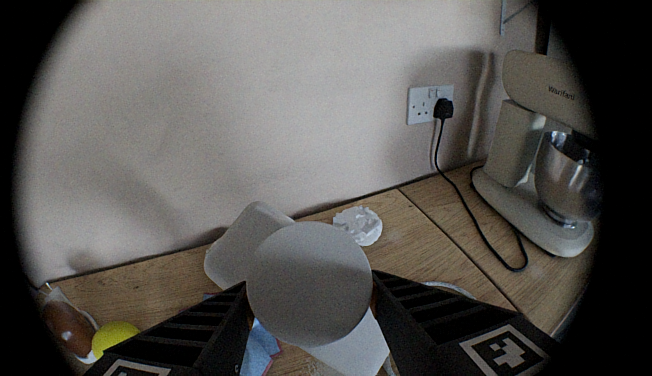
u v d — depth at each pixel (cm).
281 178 48.6
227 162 43.0
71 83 25.9
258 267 9.9
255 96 38.5
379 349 10.9
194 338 6.7
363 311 9.2
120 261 45.7
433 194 54.4
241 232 13.6
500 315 5.5
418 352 5.4
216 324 7.6
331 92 42.3
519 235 39.4
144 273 42.7
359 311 9.2
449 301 6.9
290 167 47.9
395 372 25.3
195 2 27.5
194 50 31.4
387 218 49.8
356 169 53.5
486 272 34.8
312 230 10.8
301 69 38.4
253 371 25.7
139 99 32.0
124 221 41.5
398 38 40.0
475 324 5.9
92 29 23.5
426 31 40.5
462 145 61.5
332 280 9.8
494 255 37.1
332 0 33.2
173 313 35.2
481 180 51.0
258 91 38.2
